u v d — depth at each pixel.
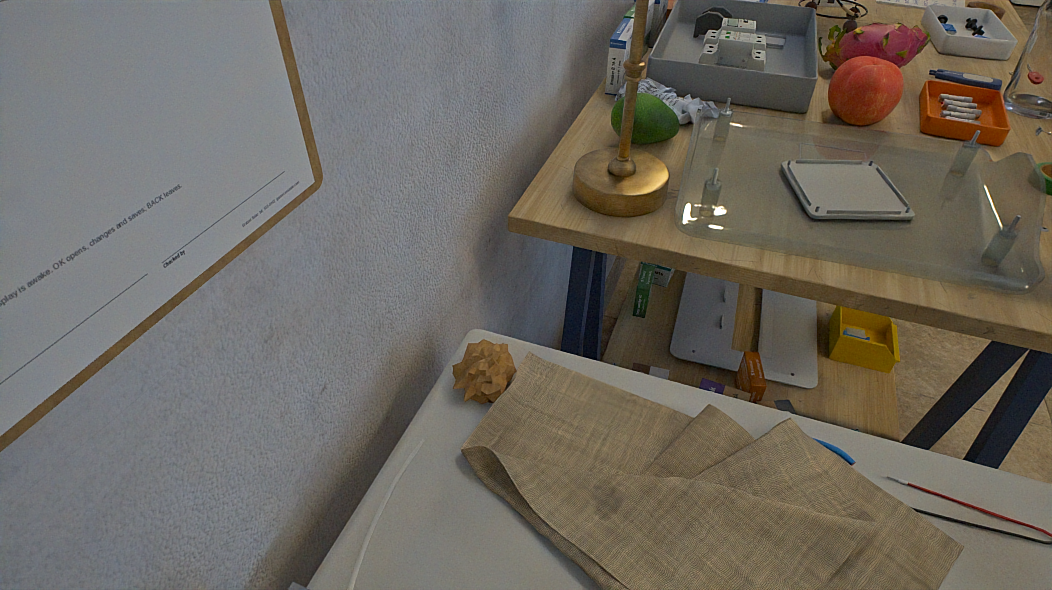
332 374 0.472
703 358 1.110
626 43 0.813
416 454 0.498
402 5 0.443
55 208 0.228
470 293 0.713
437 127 0.538
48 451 0.268
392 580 0.423
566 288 1.209
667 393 0.547
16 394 0.232
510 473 0.463
